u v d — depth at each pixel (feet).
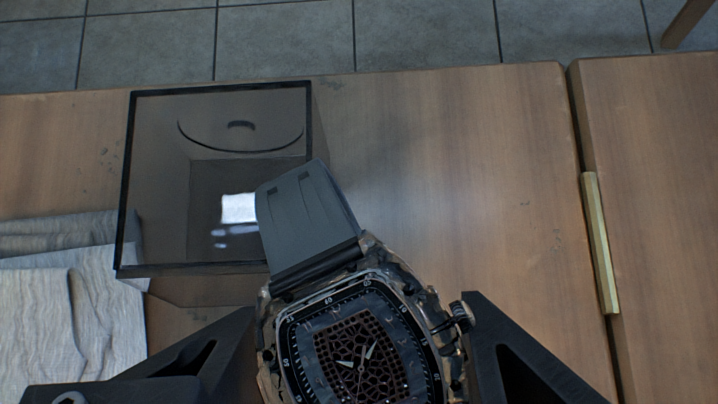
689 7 3.976
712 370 0.886
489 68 1.072
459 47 4.530
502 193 0.996
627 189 0.982
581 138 1.030
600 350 0.906
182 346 0.422
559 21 4.536
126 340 0.927
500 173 1.008
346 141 1.048
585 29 4.497
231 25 4.747
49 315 0.910
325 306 0.430
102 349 0.910
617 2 4.550
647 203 0.972
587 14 4.537
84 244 0.994
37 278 0.904
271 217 0.476
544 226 0.973
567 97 1.054
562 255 0.956
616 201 0.977
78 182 1.061
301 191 0.480
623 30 4.470
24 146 1.093
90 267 0.949
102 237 1.002
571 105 1.073
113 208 1.040
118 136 1.085
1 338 0.904
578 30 4.499
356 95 1.075
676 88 1.033
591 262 0.953
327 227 0.459
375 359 0.436
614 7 4.538
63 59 4.764
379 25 4.644
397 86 1.074
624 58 1.058
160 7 4.853
